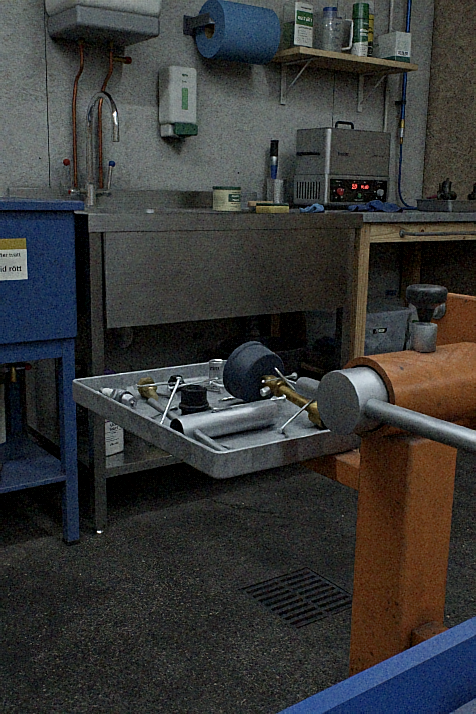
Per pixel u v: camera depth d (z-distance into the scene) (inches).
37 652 65.81
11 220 75.00
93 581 77.85
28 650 66.07
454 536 89.68
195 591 76.28
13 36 94.83
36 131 98.48
